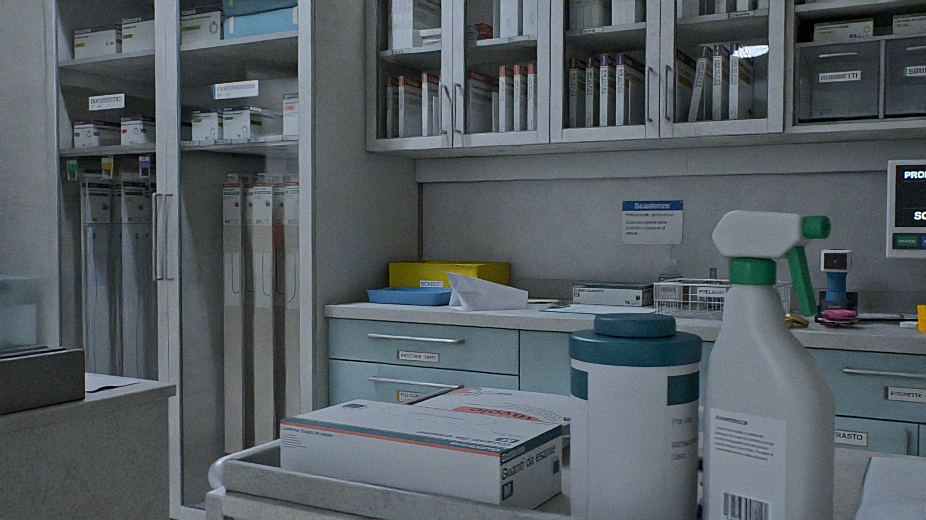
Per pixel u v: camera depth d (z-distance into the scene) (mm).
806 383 627
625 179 3019
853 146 2628
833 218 2710
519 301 2729
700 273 2908
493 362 2606
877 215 2651
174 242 3096
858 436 2138
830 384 2167
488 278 3043
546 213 3162
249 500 804
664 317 718
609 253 3054
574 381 719
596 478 696
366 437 786
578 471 714
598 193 3066
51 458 1240
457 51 2879
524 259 3208
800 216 634
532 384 2548
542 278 3177
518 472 747
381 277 3167
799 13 2433
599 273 3074
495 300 2706
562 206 3132
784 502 626
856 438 2140
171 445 3134
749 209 2827
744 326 657
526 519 682
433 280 3040
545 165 3100
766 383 636
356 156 3016
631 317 717
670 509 686
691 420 697
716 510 668
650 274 2988
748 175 2826
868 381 2126
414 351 2734
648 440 680
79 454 1281
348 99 2969
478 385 2632
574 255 3116
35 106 3434
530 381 2551
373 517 751
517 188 3213
